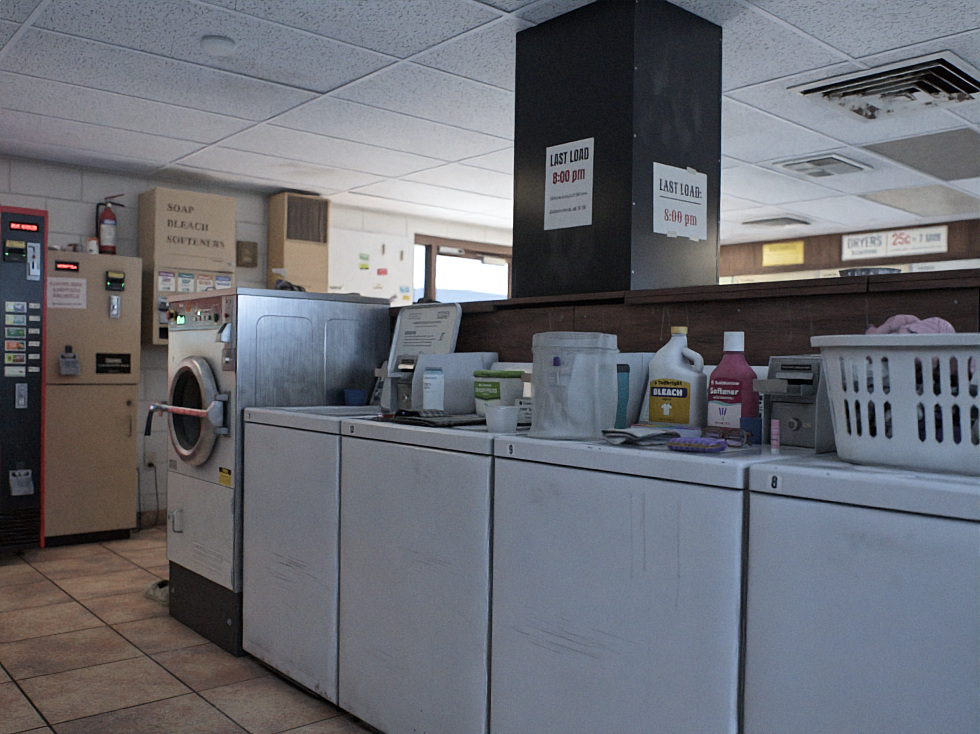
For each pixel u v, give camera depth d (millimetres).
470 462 2133
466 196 6097
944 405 1399
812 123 4111
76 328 4861
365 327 3442
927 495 1308
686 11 2820
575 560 1864
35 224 4416
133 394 5083
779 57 3238
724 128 4235
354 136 4510
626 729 1753
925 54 3163
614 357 2003
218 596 3227
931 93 3740
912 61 3207
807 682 1455
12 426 4365
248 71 3514
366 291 6573
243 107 4013
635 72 2650
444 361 2869
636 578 1737
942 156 4682
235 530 3098
